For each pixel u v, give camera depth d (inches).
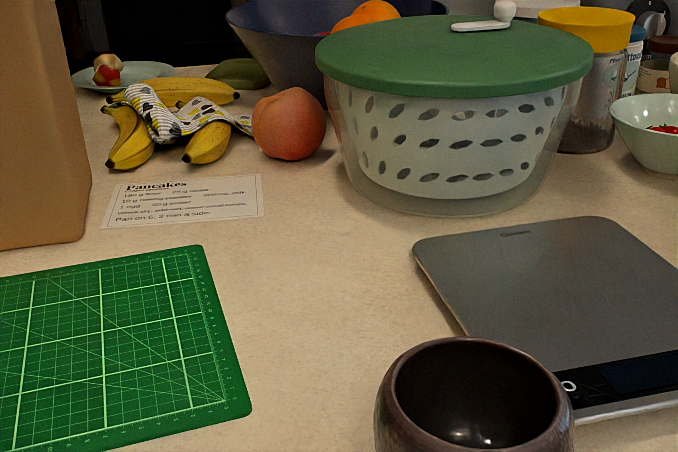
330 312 20.15
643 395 15.64
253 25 37.76
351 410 16.56
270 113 28.53
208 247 23.72
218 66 42.41
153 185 28.28
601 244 21.70
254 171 29.43
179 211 26.12
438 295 20.80
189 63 186.52
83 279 21.86
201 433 16.02
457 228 24.51
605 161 29.48
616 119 27.10
